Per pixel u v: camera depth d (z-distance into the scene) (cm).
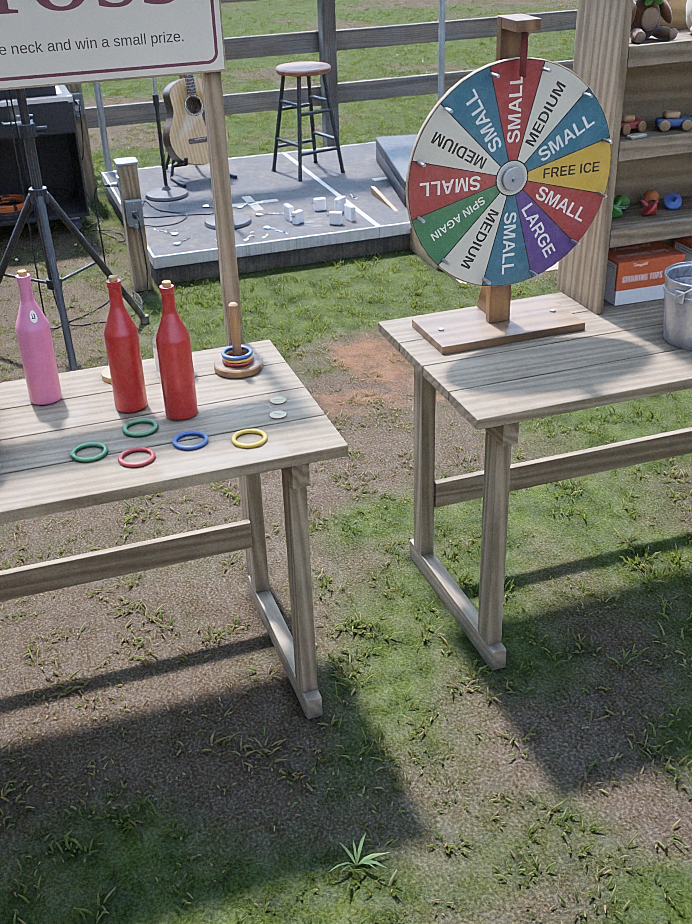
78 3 227.2
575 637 284.4
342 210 583.4
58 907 216.7
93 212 651.4
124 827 234.0
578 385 246.1
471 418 235.8
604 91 260.3
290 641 278.3
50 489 212.2
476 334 268.6
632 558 316.5
